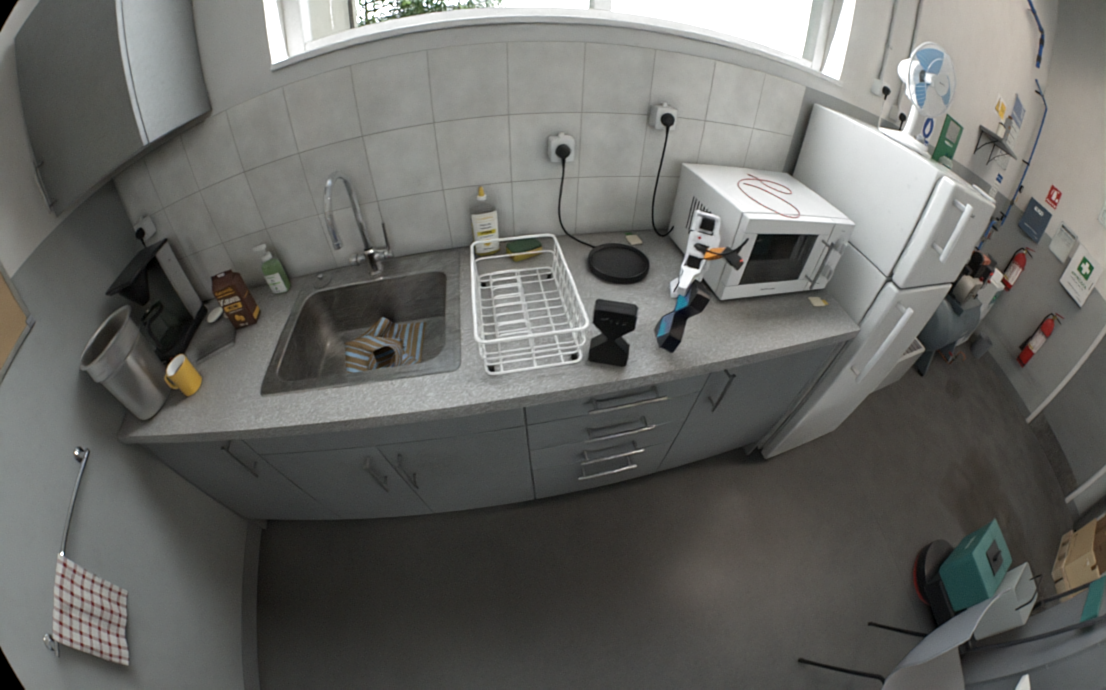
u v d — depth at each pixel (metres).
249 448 0.715
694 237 0.704
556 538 1.318
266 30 0.466
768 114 0.944
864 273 0.889
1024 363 1.515
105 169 0.287
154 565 0.483
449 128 0.825
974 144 1.072
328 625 0.945
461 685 0.878
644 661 0.970
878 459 1.503
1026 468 1.198
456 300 0.910
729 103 0.906
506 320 0.870
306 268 0.984
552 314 0.889
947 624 0.445
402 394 0.707
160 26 0.226
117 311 0.482
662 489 1.472
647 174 1.052
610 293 0.954
